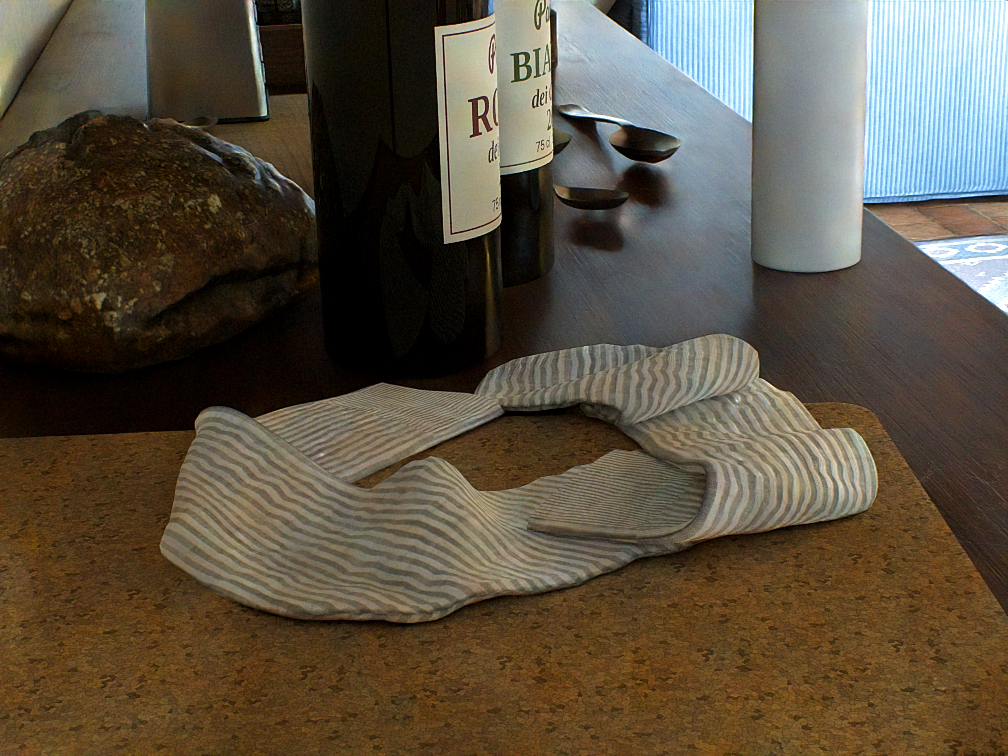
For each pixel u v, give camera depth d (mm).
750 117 4222
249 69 1125
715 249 893
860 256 863
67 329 724
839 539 563
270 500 580
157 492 616
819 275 845
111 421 695
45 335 730
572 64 1393
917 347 745
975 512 589
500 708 472
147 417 697
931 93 4261
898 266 855
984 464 627
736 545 561
